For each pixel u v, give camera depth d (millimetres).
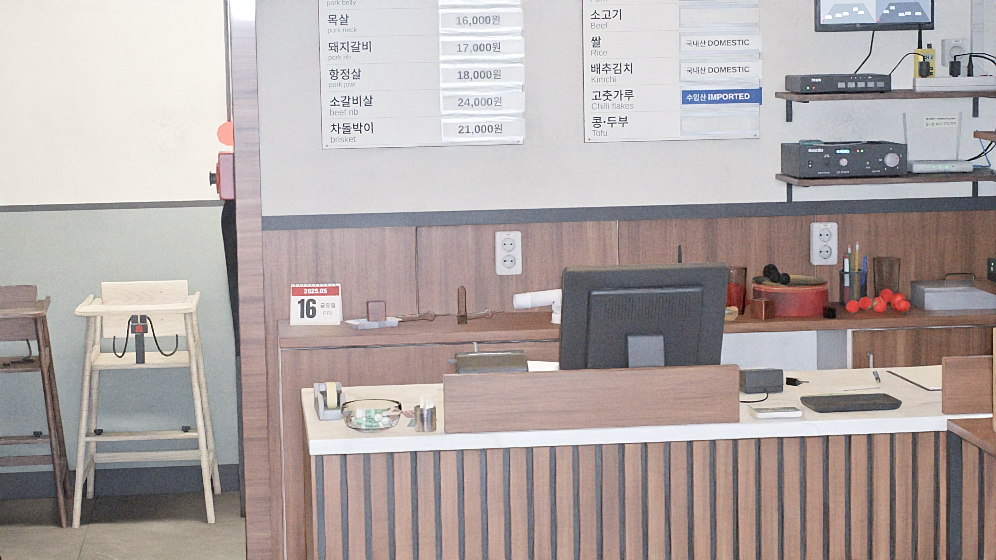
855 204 6627
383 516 4602
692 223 6589
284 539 6380
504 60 6466
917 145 6635
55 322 8460
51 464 8455
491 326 6272
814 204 6614
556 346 6211
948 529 4669
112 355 8306
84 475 8156
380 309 6262
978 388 4705
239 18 6368
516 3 6445
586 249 6564
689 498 4687
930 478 4717
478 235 6526
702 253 6602
